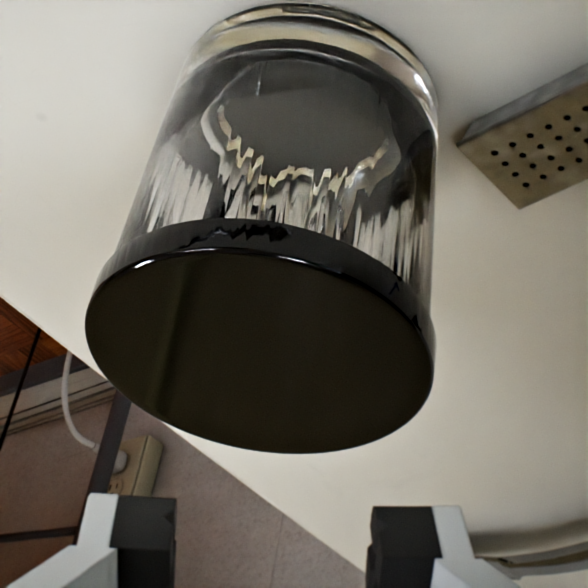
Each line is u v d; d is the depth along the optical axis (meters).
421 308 0.256
